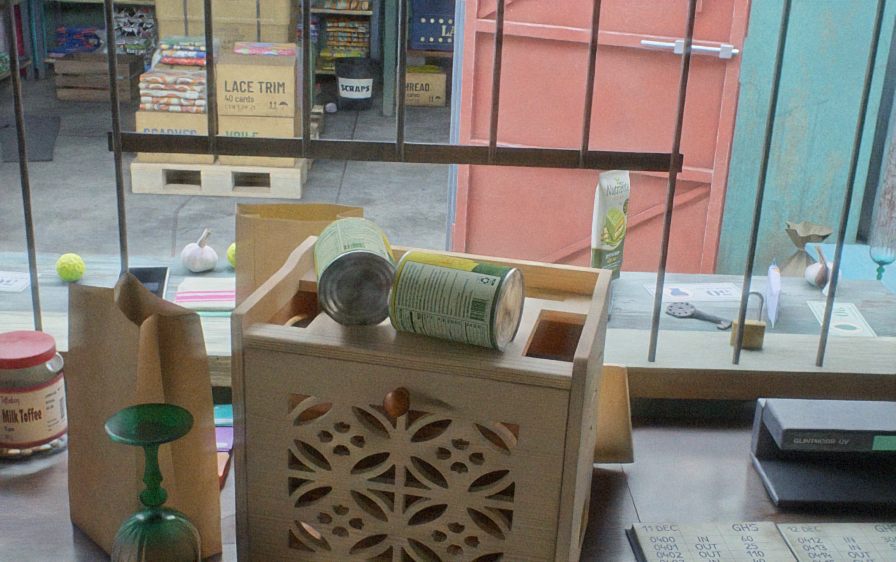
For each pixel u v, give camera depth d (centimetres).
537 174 397.6
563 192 396.6
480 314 100.1
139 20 796.1
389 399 100.3
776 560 120.7
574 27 376.8
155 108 537.5
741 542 123.5
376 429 105.6
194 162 544.7
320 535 121.1
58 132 647.5
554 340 120.4
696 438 148.4
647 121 378.9
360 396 103.9
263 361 104.6
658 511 131.3
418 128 702.1
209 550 118.4
